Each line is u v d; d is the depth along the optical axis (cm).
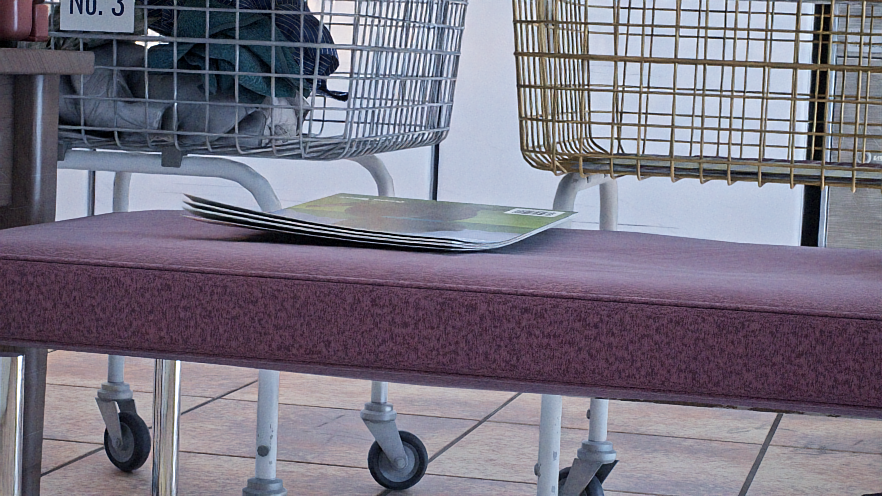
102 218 161.4
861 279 140.1
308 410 328.3
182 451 291.1
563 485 251.5
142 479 270.6
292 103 235.9
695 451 307.5
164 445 172.1
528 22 201.2
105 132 228.5
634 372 126.9
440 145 388.7
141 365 367.2
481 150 386.6
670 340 126.2
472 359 129.3
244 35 219.8
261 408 216.6
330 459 289.3
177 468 173.1
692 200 378.0
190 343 133.7
